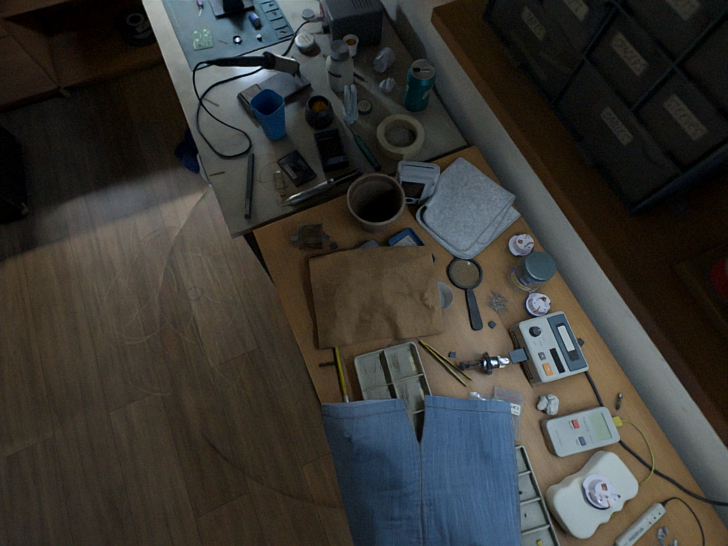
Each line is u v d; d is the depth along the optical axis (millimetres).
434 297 746
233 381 1456
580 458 693
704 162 320
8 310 1533
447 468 670
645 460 693
